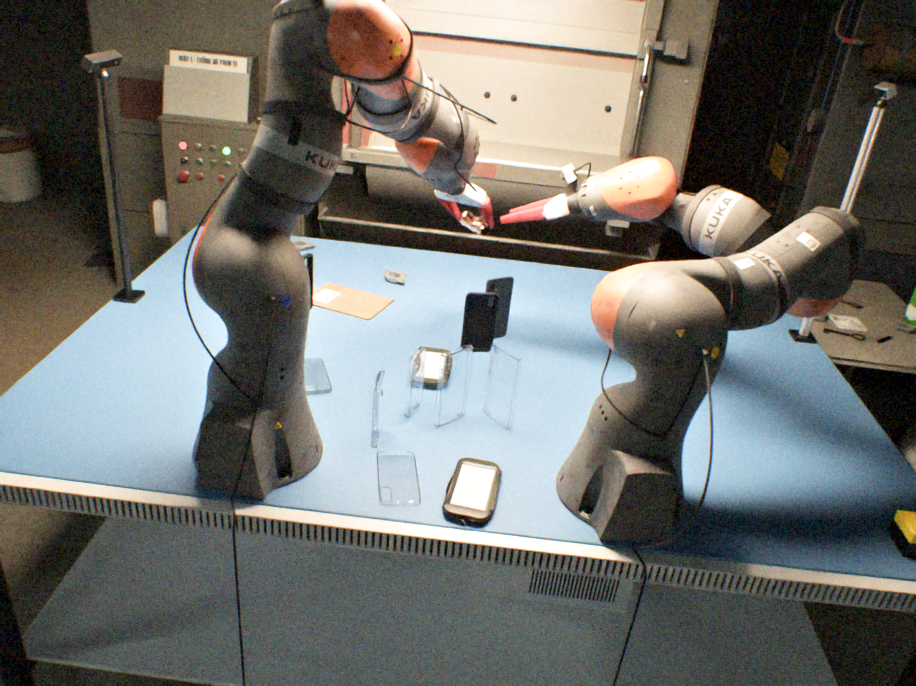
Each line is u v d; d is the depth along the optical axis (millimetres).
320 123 1169
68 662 1628
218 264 1187
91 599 1783
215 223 1229
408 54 1169
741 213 1463
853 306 2853
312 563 1955
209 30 3178
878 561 1316
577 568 1289
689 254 4946
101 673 1869
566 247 2742
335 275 2205
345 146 2567
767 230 1477
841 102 3084
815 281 1393
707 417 1694
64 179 5179
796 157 3423
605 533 1293
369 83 1177
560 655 1767
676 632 1859
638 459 1263
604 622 1868
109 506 1302
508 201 2597
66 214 4655
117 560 1899
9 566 2144
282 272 1190
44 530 2282
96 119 4956
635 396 1240
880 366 2456
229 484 1309
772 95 3876
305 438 1379
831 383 1892
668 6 2385
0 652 1569
